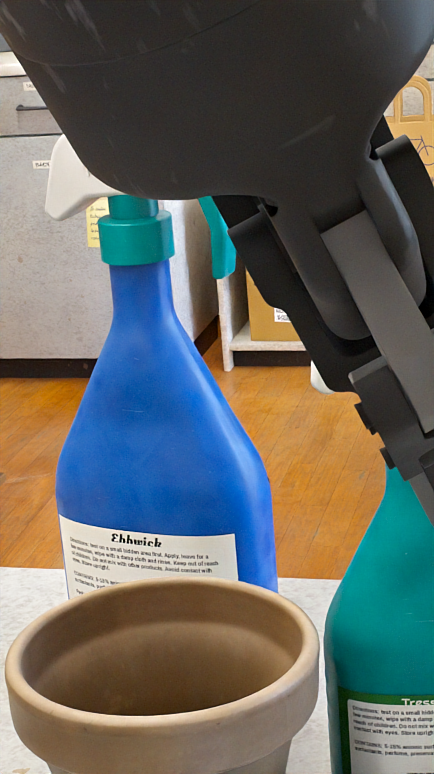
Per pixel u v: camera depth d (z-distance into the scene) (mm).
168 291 634
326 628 555
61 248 3889
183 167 242
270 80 230
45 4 225
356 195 247
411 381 246
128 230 614
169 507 638
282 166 241
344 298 255
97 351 3965
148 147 241
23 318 3985
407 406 246
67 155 619
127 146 243
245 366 4081
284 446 3449
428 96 3752
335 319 270
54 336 3981
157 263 625
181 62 227
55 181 625
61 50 232
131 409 638
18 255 3926
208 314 4230
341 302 257
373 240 253
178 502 636
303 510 3074
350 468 3283
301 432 3532
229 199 294
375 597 537
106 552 659
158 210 627
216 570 643
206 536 638
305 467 3310
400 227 250
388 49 238
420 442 266
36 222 3881
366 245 253
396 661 536
